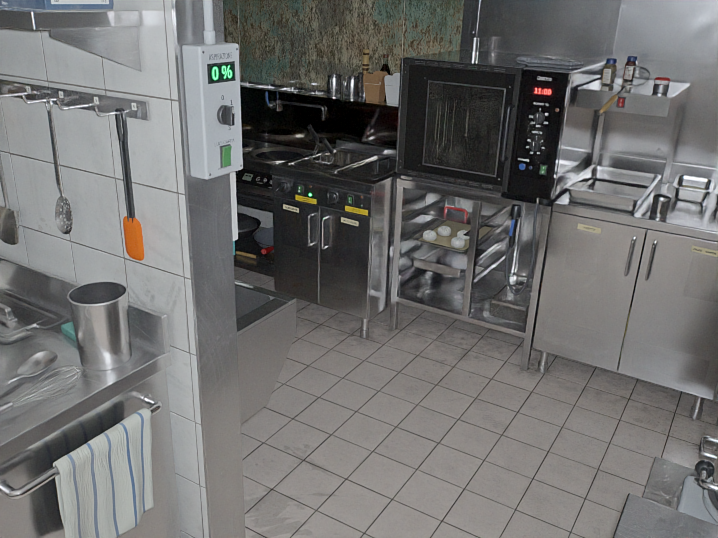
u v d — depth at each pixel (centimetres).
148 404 160.6
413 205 366.6
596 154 343.2
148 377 159.5
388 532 233.1
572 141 307.3
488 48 363.4
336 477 258.3
